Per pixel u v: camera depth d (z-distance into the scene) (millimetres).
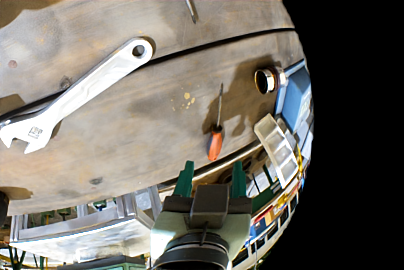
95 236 484
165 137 285
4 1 162
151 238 148
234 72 217
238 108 257
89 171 324
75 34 190
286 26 145
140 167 326
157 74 221
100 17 180
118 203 478
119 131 272
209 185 144
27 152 273
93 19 181
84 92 223
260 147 1293
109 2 170
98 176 334
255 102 251
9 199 380
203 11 169
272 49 185
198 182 1472
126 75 223
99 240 512
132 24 184
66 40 193
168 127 273
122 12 176
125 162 314
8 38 187
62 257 658
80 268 519
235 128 286
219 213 113
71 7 172
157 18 179
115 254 536
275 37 170
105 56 206
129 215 440
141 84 229
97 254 532
